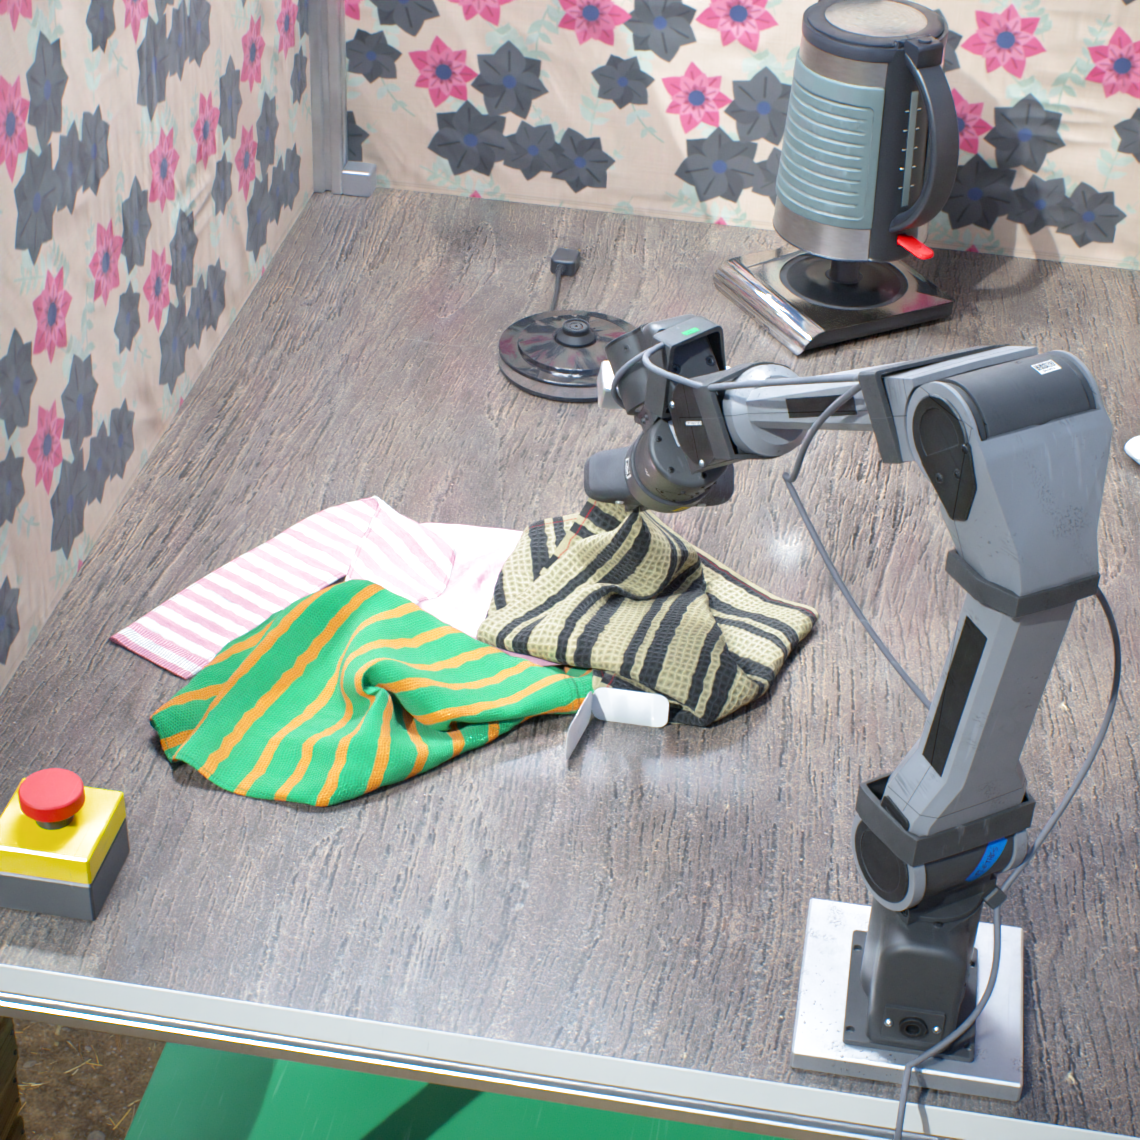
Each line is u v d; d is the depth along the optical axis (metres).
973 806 1.246
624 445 1.904
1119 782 1.561
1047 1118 1.306
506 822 1.501
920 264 2.205
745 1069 1.328
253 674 1.582
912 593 1.740
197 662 1.628
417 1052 1.358
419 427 1.914
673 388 1.408
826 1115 1.330
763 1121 1.358
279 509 1.802
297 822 1.493
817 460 1.896
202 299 1.951
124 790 1.513
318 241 2.195
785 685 1.637
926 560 1.778
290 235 2.203
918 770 1.242
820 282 2.101
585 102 2.210
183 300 1.897
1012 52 2.109
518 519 1.804
